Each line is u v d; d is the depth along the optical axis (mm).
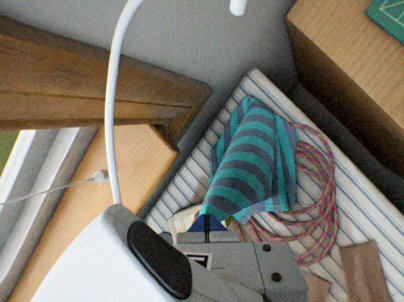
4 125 156
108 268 100
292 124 425
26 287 448
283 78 892
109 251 100
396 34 364
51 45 143
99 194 372
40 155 356
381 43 379
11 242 415
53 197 386
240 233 473
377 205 403
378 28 378
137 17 201
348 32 392
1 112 150
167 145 331
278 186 431
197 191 498
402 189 1161
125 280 99
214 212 275
